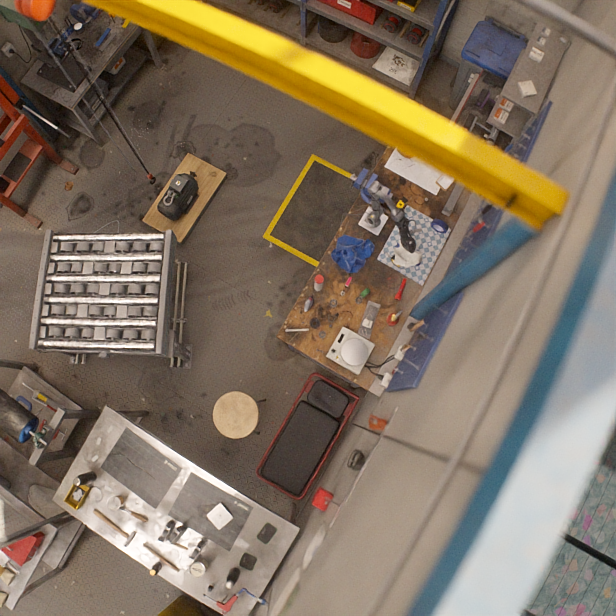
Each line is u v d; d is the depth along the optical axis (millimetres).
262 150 4625
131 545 3090
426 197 3592
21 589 3012
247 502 3153
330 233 4449
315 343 3382
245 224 4478
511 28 3989
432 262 3492
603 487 6643
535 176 1479
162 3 1616
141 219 4492
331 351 3296
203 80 4788
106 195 4543
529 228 1612
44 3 2099
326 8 4247
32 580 3840
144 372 4215
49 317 3523
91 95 4565
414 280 3465
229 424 3530
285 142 4641
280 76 1710
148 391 4182
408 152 1658
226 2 4831
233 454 4078
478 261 2090
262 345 4261
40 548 3075
